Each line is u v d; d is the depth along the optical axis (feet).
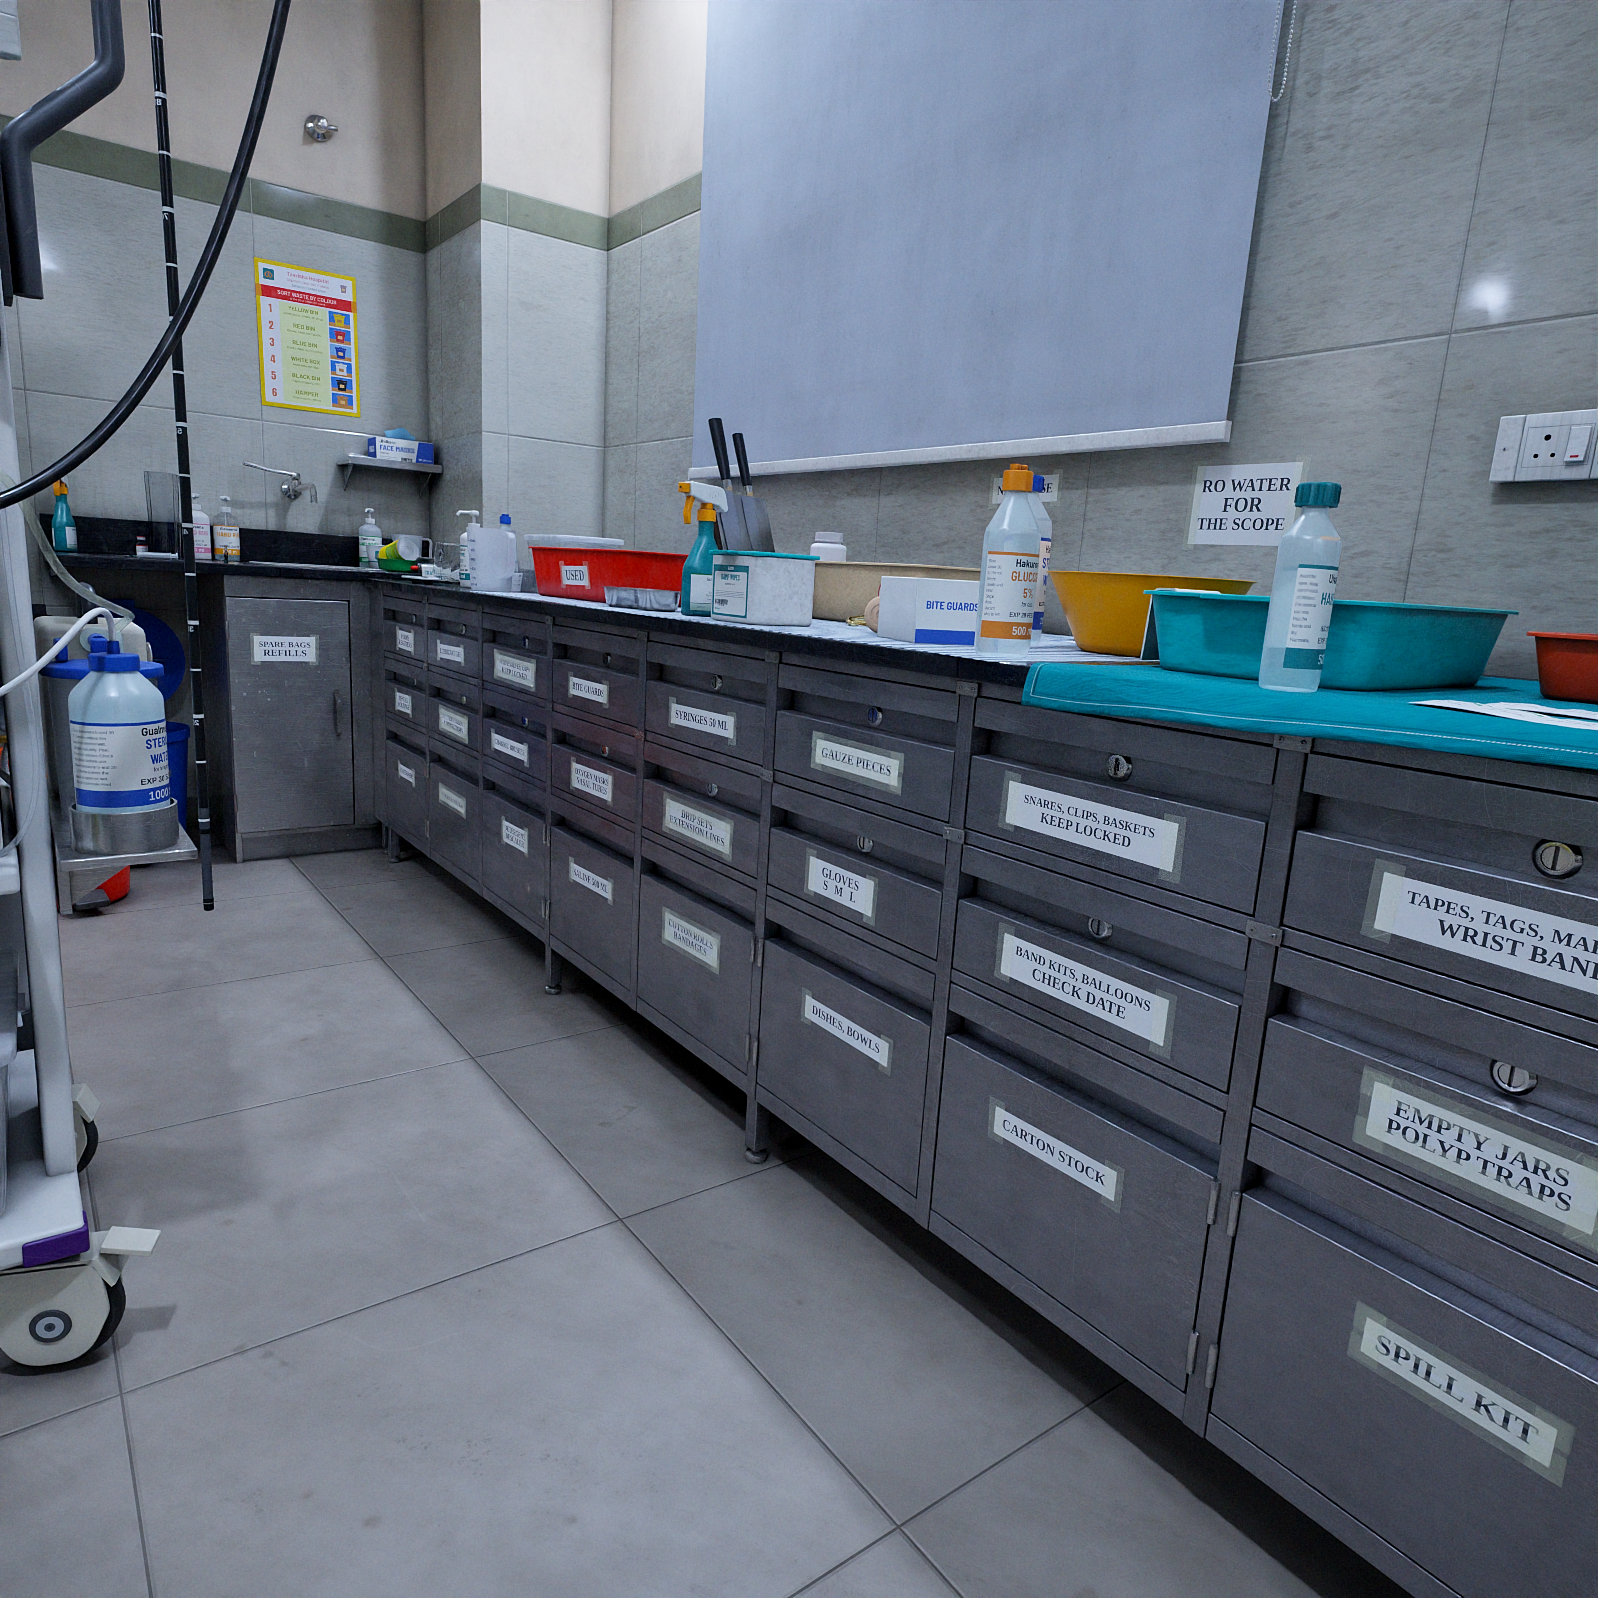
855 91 7.707
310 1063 6.379
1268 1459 3.291
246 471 11.163
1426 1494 2.917
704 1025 5.845
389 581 9.677
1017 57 6.527
